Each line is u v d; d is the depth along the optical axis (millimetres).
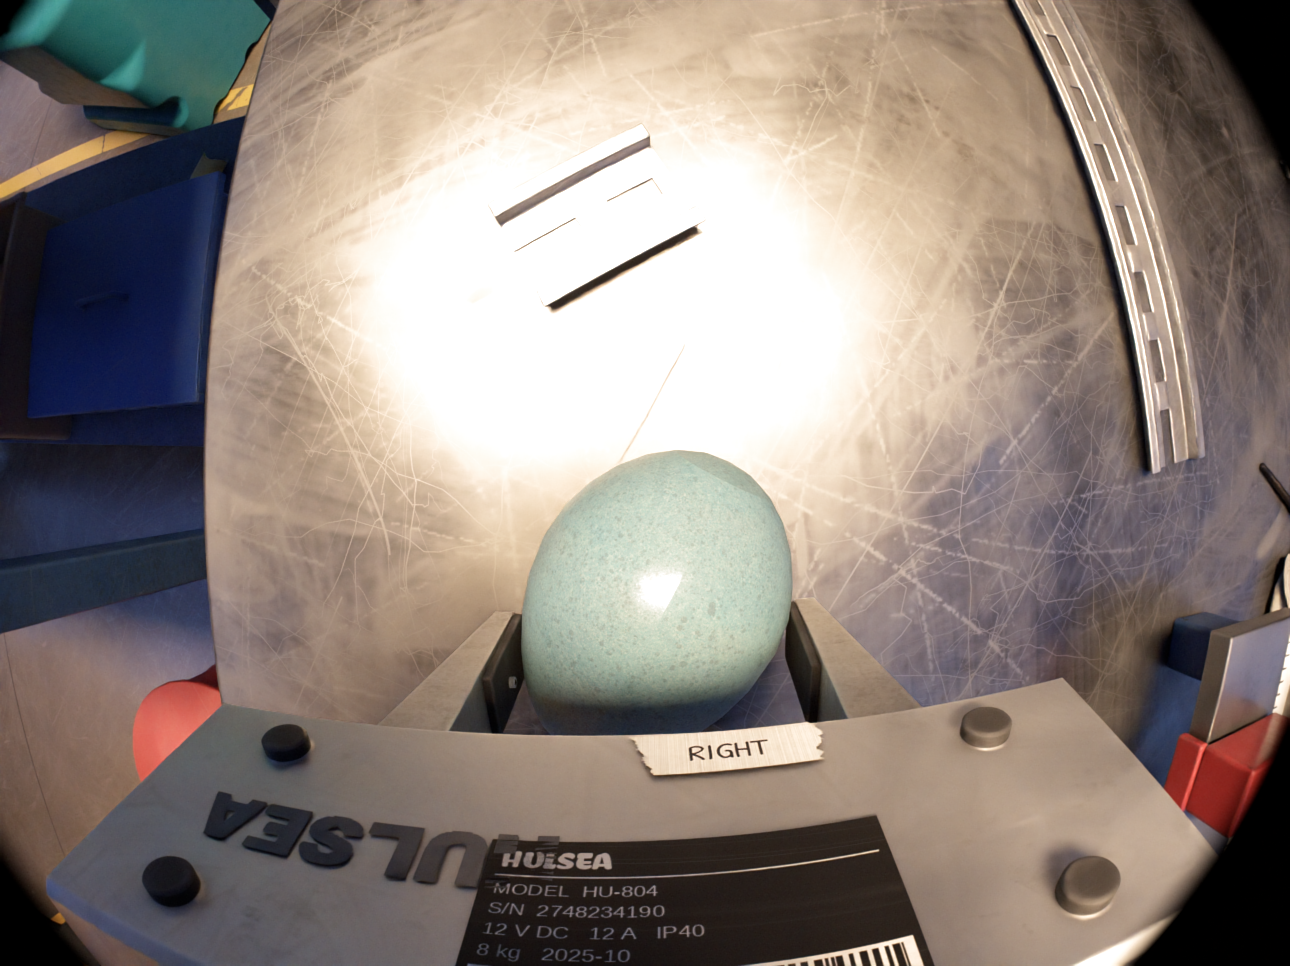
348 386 188
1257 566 169
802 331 181
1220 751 113
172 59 826
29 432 755
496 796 59
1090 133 175
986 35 178
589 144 185
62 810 1050
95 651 1037
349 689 187
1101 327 176
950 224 179
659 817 55
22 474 1054
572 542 135
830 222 181
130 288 700
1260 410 170
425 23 189
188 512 1023
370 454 187
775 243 182
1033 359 177
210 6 838
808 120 182
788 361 182
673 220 176
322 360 189
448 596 186
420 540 186
